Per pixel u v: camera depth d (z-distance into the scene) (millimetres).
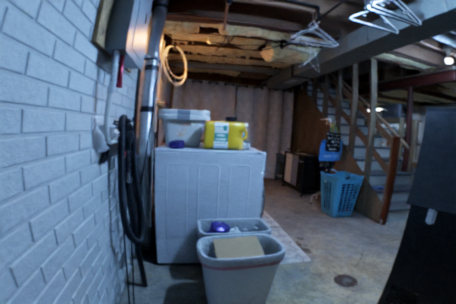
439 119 1014
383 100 5917
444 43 2031
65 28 574
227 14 1874
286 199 3641
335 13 1786
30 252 458
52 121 594
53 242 579
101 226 1016
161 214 1603
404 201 2899
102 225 1031
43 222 539
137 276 1465
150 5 1186
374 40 1769
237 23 2135
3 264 351
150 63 1717
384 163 2734
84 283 744
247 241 1356
